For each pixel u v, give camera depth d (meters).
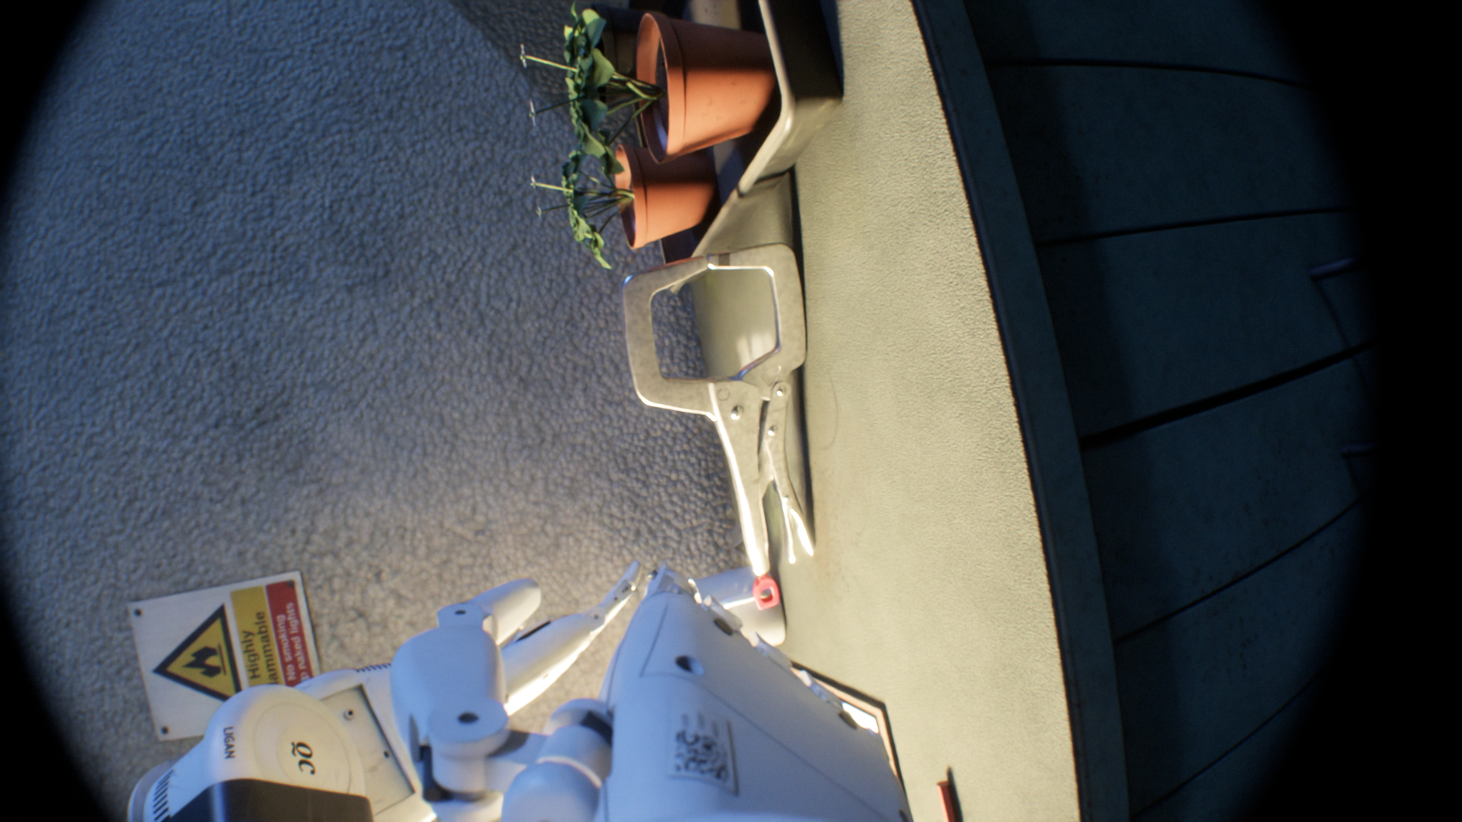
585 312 0.709
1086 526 0.246
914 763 0.380
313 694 0.313
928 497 0.320
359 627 0.630
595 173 0.727
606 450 0.698
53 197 0.602
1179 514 0.293
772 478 0.460
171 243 0.628
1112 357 0.293
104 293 0.608
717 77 0.366
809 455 0.466
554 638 0.409
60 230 0.602
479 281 0.690
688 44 0.358
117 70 0.628
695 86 0.362
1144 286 0.302
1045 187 0.295
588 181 0.725
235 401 0.628
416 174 0.688
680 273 0.395
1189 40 0.333
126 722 0.568
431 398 0.668
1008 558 0.265
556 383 0.695
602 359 0.707
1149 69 0.322
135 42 0.635
